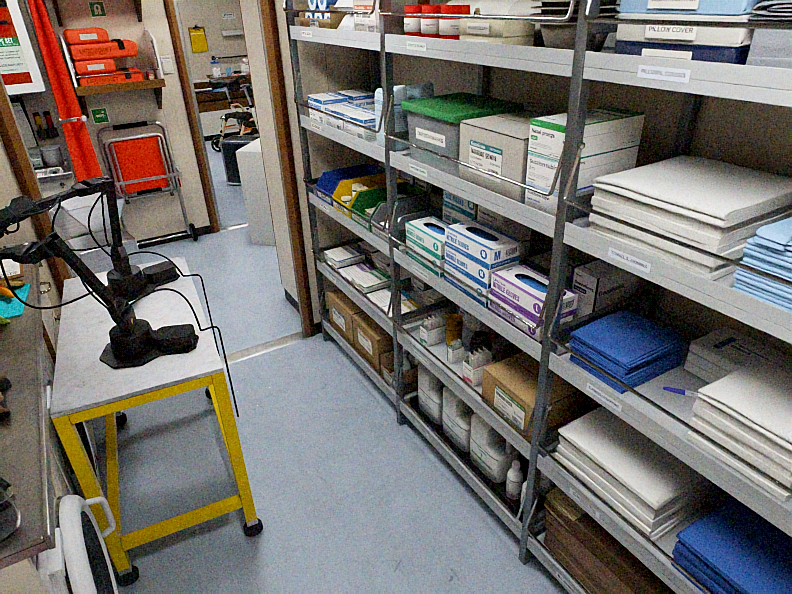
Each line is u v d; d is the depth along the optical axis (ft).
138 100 13.655
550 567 6.044
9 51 11.231
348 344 9.969
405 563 6.580
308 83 8.979
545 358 5.131
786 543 4.324
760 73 2.948
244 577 6.492
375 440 8.388
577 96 4.009
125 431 8.749
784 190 3.776
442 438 7.745
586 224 4.760
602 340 4.823
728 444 3.898
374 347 8.969
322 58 8.932
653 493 4.661
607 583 5.459
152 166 14.178
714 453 4.012
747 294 3.503
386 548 6.765
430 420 7.933
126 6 12.776
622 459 4.980
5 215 6.011
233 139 19.223
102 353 5.984
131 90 13.495
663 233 3.877
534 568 6.468
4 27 11.046
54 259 8.091
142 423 8.899
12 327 5.703
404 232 7.213
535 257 6.507
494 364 6.382
